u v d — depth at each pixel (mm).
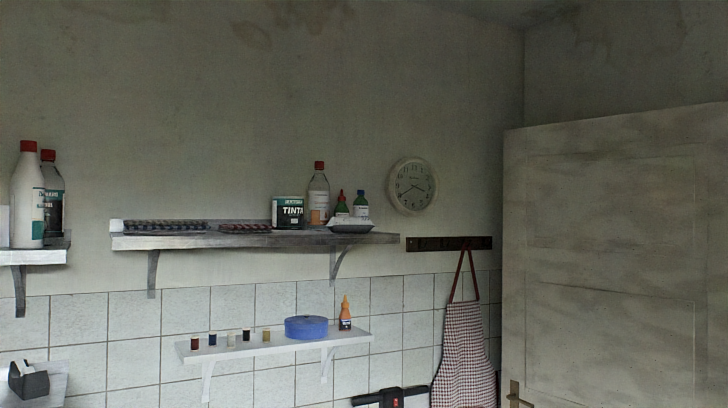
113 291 1534
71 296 1483
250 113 1738
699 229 1566
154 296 1586
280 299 1781
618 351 1740
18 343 1421
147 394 1577
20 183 1203
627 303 1720
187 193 1639
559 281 1916
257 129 1749
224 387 1688
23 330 1427
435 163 2101
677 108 1613
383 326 1976
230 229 1493
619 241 1744
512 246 2068
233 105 1711
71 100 1488
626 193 1730
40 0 1454
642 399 1678
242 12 1727
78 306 1491
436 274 2096
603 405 1780
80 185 1497
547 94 2218
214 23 1683
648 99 1810
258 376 1742
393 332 1997
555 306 1921
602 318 1784
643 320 1680
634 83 1859
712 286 1530
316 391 1842
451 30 2145
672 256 1618
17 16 1428
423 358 2063
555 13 2145
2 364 1404
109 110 1535
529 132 2018
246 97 1732
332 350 1775
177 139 1626
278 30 1787
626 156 1737
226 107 1700
